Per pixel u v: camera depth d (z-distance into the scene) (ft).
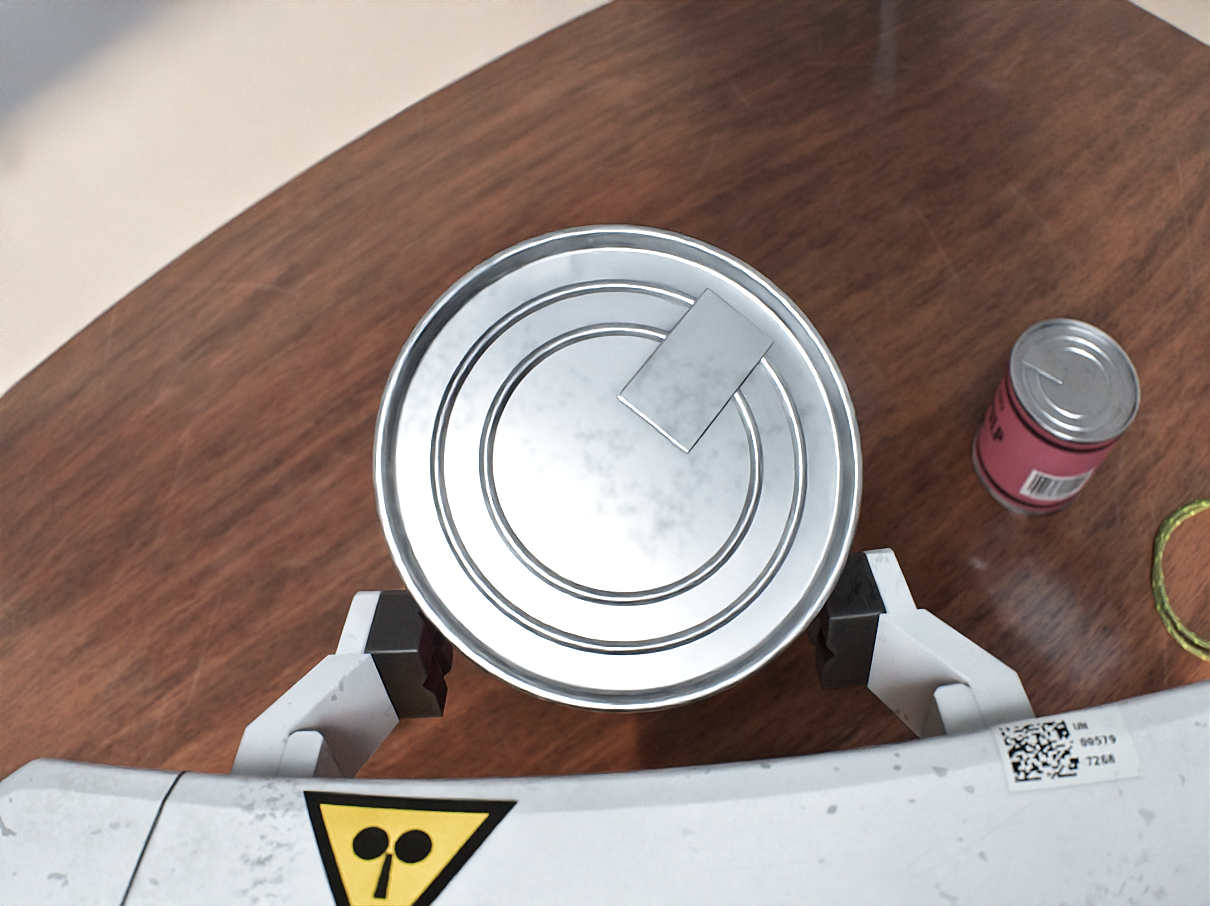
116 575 1.761
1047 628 1.355
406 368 0.403
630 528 0.410
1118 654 1.301
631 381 0.416
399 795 0.318
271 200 2.285
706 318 0.426
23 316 2.036
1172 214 1.726
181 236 2.216
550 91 2.283
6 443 2.051
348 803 0.314
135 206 2.050
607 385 0.422
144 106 1.859
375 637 0.437
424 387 0.412
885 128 1.999
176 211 2.148
